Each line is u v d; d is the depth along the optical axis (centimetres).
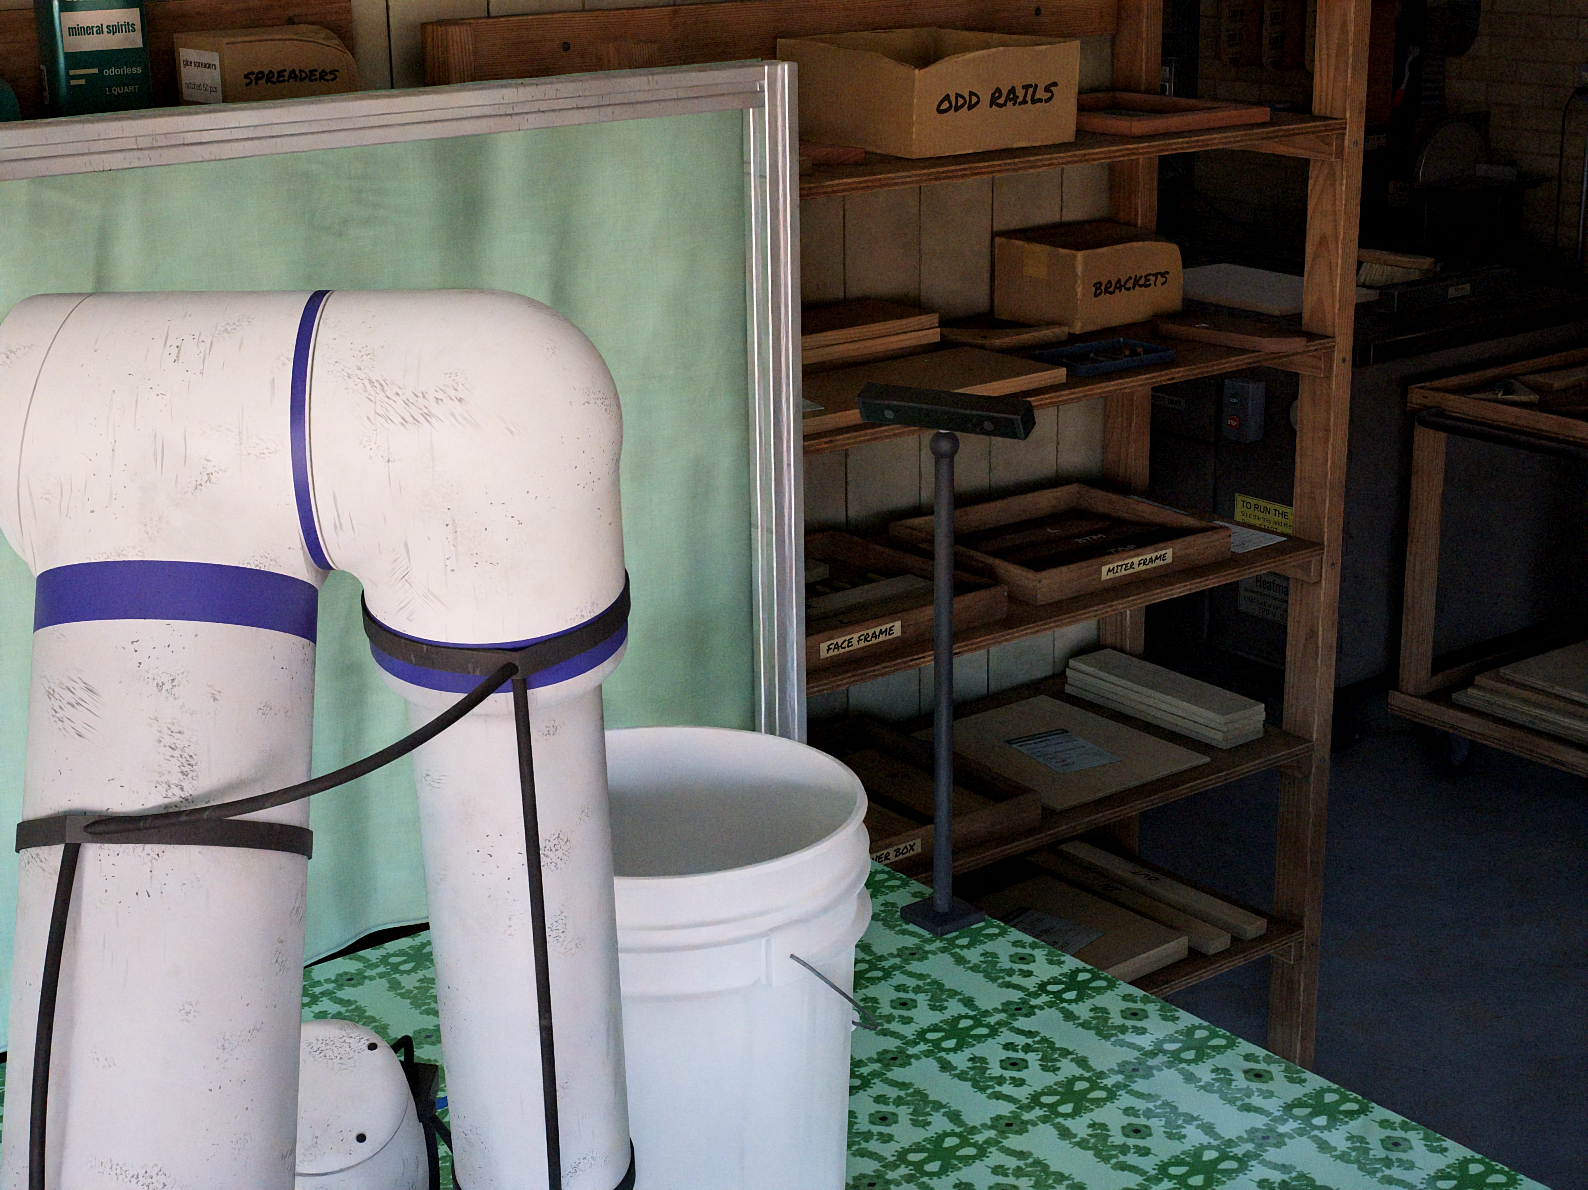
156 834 107.0
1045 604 322.5
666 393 242.1
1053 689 379.6
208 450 110.4
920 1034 215.4
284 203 211.7
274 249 212.2
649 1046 165.0
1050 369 312.1
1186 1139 197.4
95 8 256.5
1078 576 325.1
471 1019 126.6
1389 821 468.0
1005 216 360.5
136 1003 105.8
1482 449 507.1
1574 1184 342.4
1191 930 360.2
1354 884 440.4
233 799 108.9
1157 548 332.6
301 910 112.6
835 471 351.9
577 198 231.8
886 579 329.9
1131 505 355.1
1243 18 789.4
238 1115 107.0
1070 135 308.6
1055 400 308.1
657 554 246.1
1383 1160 193.9
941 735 231.4
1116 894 372.8
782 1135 171.0
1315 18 771.2
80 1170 104.6
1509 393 463.2
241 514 111.1
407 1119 144.2
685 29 314.1
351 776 106.6
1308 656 354.2
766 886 163.9
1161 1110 202.0
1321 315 339.9
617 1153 133.1
